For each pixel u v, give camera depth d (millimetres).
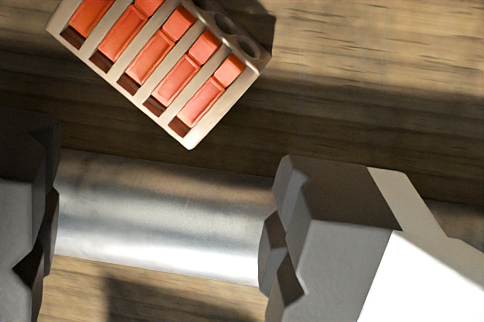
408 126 133
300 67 129
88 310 203
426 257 56
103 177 134
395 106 131
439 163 138
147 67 119
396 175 70
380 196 64
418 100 129
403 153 138
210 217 129
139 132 149
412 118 132
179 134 127
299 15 122
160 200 130
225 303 187
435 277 56
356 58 125
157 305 194
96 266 187
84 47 117
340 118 135
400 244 58
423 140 135
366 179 67
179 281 184
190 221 129
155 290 189
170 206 130
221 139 146
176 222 130
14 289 53
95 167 136
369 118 134
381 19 119
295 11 121
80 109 148
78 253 140
